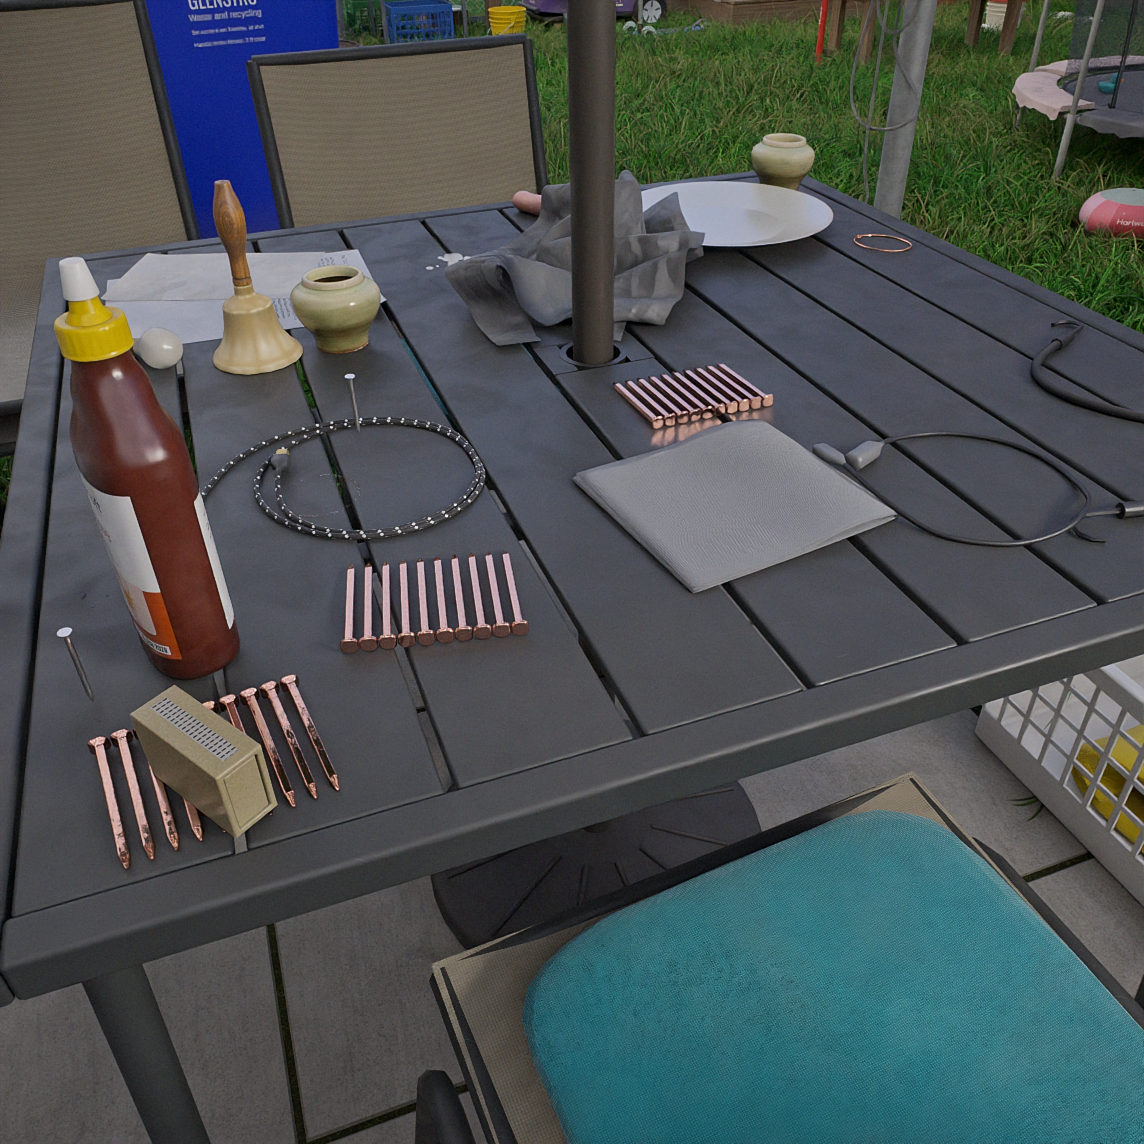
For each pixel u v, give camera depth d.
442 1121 0.676
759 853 0.761
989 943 0.699
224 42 2.966
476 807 0.500
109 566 0.675
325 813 0.500
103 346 0.483
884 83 4.894
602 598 0.637
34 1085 1.114
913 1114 0.610
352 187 1.590
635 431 0.816
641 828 1.316
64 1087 1.112
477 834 0.494
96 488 0.509
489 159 1.652
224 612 0.572
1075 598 0.629
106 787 0.507
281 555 0.682
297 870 0.471
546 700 0.562
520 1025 0.707
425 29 6.458
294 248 1.200
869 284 1.072
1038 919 0.725
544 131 4.359
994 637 0.598
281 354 0.926
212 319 1.023
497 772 0.520
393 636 0.595
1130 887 1.283
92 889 0.466
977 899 0.727
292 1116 1.083
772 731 0.539
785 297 1.046
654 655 0.592
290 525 0.705
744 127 4.389
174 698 0.496
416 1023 1.165
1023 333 0.961
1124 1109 0.615
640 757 0.525
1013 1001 0.666
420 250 1.187
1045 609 0.620
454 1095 0.694
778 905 0.720
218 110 3.056
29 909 0.458
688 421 0.828
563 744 0.535
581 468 0.769
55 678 0.584
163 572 0.532
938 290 1.055
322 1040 1.150
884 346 0.954
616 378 0.896
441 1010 0.720
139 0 1.603
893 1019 0.655
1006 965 0.687
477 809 0.499
